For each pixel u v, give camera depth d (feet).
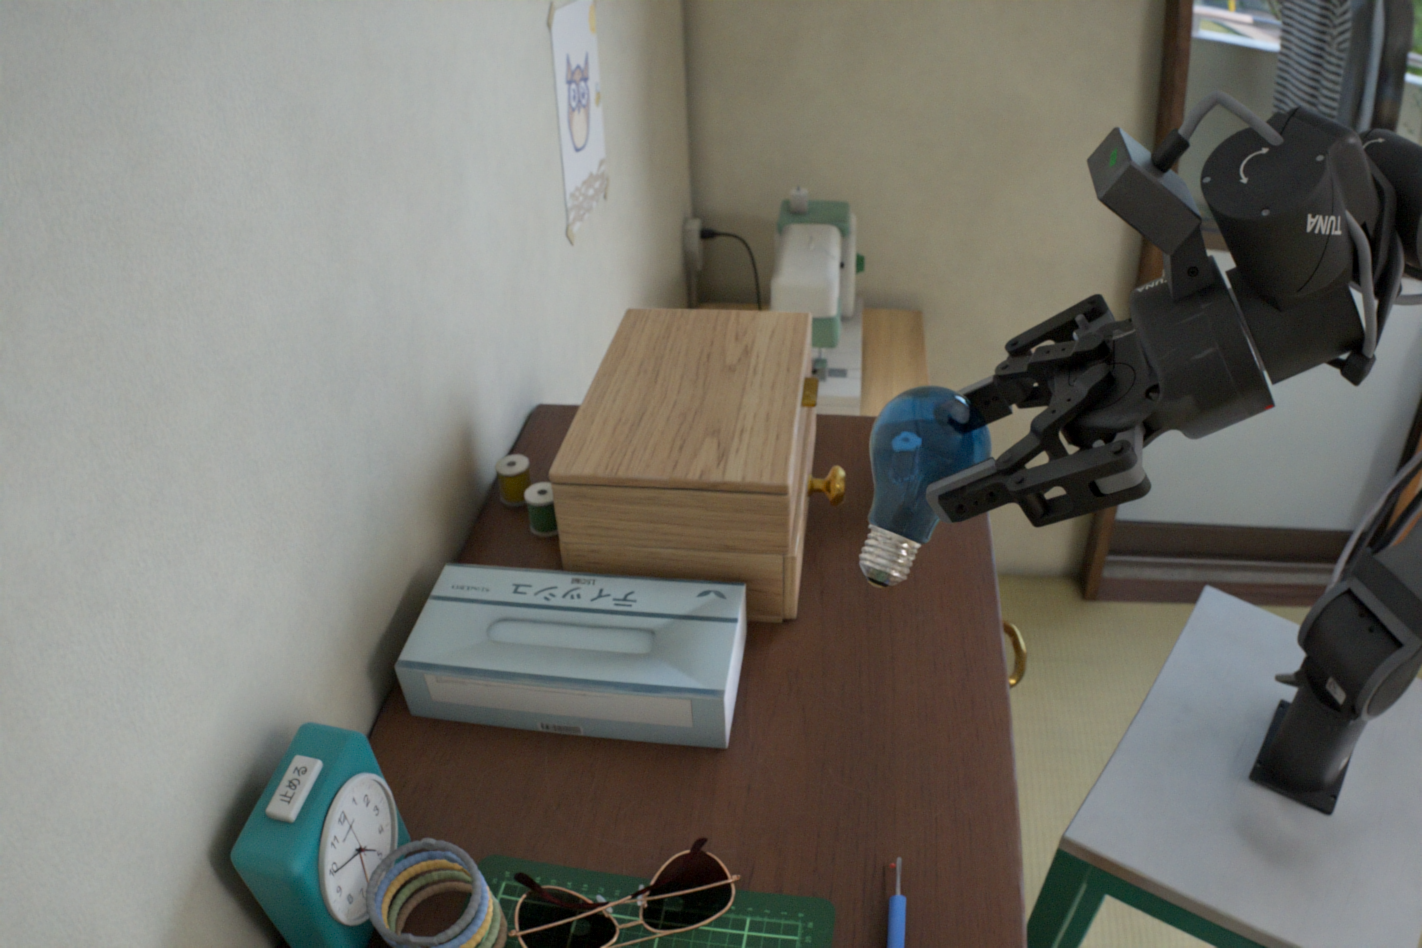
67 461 1.225
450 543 2.762
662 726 2.170
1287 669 2.437
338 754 1.727
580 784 2.116
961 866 1.895
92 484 1.286
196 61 1.406
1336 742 1.968
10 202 1.041
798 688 2.327
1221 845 2.011
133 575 1.394
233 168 1.577
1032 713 6.662
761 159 6.207
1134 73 5.461
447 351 2.662
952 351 6.817
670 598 2.355
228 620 1.676
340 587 2.120
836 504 2.759
